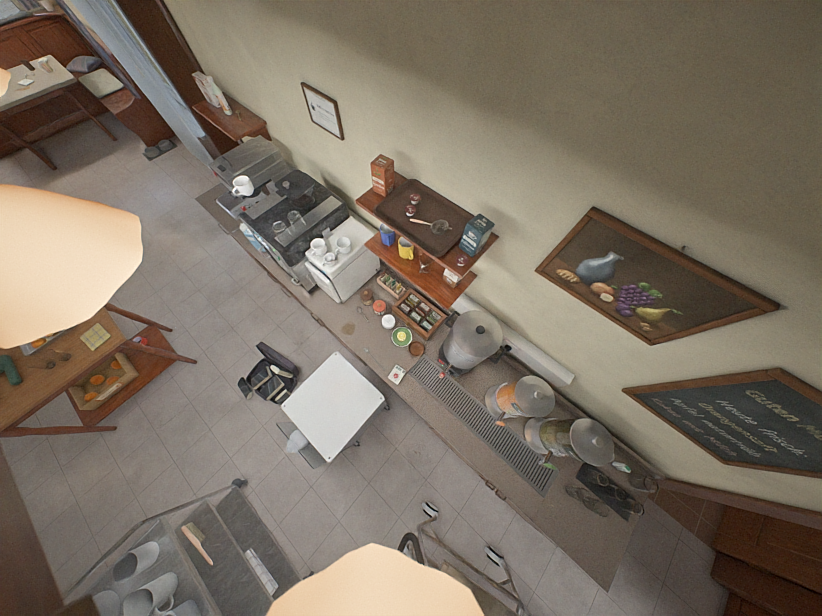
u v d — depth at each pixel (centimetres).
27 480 209.8
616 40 47.3
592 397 132.6
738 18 38.1
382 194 107.8
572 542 123.0
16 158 373.1
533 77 59.2
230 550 150.6
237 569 147.1
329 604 26.3
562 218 77.7
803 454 75.9
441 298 121.8
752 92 41.5
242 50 132.0
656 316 77.3
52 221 40.4
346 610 25.4
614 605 178.0
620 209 65.6
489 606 113.5
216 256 300.3
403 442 219.9
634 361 97.0
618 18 45.5
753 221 51.3
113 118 411.8
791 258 51.2
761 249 53.2
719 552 188.8
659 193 58.2
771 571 160.0
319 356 251.0
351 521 197.8
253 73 140.0
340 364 161.1
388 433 222.8
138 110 348.9
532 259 96.6
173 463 214.3
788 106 40.2
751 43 38.8
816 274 50.4
